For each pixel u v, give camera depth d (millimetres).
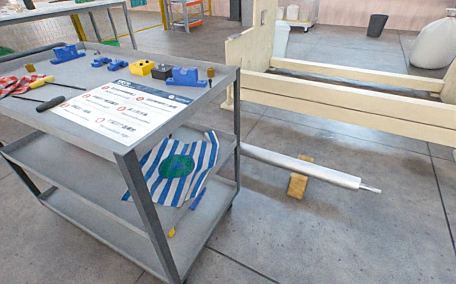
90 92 771
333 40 4115
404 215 1266
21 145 1054
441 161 1600
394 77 2424
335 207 1315
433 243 1138
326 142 1791
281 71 2981
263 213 1292
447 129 1511
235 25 5266
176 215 715
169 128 570
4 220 1285
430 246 1127
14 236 1207
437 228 1201
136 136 567
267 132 1910
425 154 1660
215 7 6185
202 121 2062
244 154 1455
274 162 1375
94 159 973
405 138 1813
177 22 4978
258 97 2043
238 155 1085
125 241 1009
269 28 2649
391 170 1539
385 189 1412
